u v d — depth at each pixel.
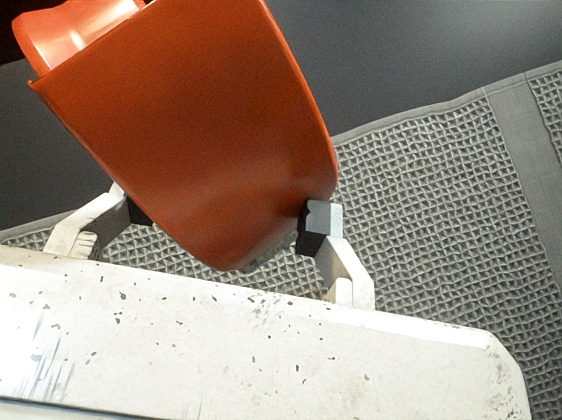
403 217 0.345
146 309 0.116
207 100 0.117
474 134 0.354
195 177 0.126
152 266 0.337
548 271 0.343
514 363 0.129
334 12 0.365
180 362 0.110
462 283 0.340
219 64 0.114
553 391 0.333
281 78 0.123
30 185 0.344
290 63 0.122
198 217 0.134
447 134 0.353
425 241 0.343
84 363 0.105
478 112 0.356
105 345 0.109
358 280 0.143
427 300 0.338
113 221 0.149
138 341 0.111
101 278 0.118
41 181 0.344
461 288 0.340
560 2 0.371
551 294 0.341
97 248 0.137
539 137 0.355
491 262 0.342
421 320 0.132
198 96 0.115
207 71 0.114
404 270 0.340
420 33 0.365
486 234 0.345
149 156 0.118
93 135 0.111
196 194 0.129
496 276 0.341
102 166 0.116
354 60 0.361
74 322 0.110
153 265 0.337
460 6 0.368
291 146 0.136
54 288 0.114
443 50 0.363
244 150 0.128
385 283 0.339
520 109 0.357
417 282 0.340
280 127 0.130
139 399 0.103
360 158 0.349
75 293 0.115
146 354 0.109
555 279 0.342
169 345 0.112
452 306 0.338
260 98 0.122
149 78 0.110
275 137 0.131
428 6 0.368
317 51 0.361
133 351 0.109
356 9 0.366
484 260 0.343
